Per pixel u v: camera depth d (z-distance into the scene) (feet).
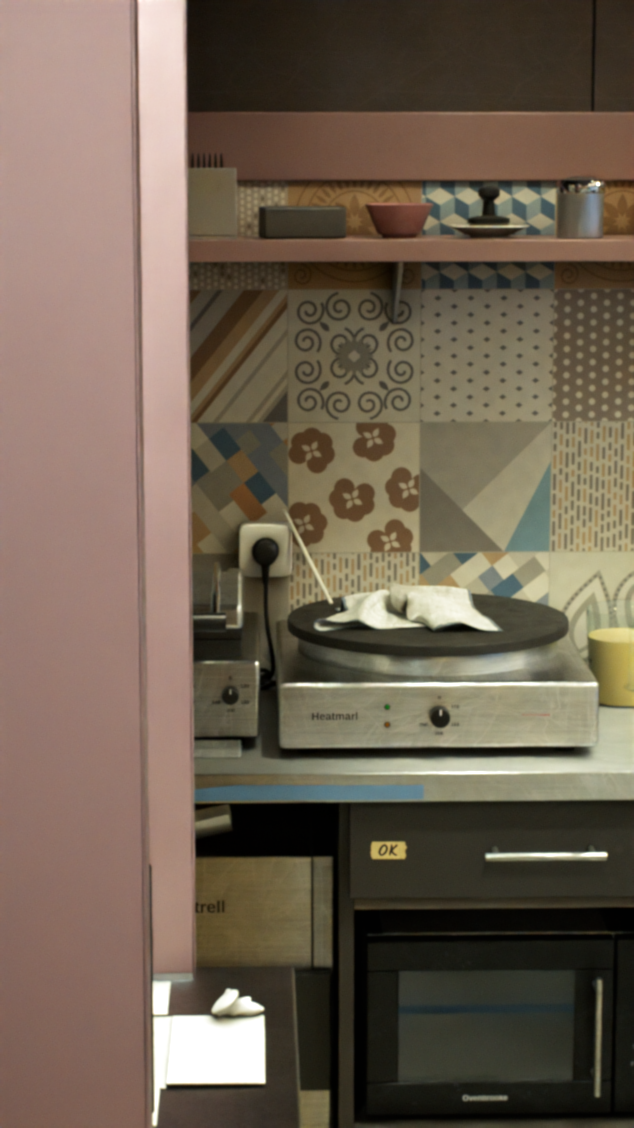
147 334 5.931
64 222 3.350
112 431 3.403
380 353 11.684
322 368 11.689
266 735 10.842
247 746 10.642
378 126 11.469
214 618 10.321
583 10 11.459
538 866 10.348
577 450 11.794
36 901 3.520
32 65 3.312
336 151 11.483
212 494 11.781
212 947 10.610
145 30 5.803
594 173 11.536
